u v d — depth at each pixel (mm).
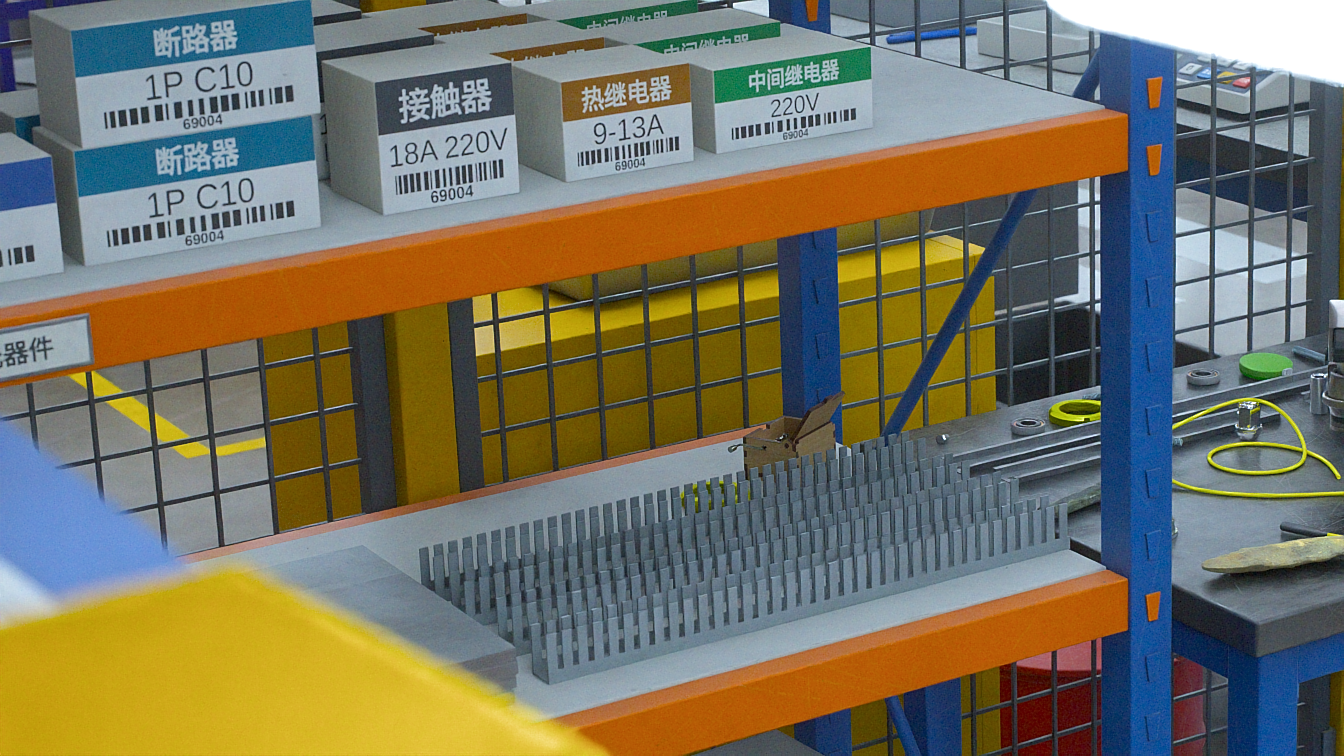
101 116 1903
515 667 2137
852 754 3075
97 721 395
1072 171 2203
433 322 2609
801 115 2168
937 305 2996
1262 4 485
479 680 2125
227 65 1934
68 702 393
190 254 1940
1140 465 2299
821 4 2608
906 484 2540
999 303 4741
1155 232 2250
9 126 2015
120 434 5527
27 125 2009
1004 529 2377
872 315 2959
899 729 2689
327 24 2192
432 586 2352
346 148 2051
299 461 3101
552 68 2105
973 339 3028
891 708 2694
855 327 2952
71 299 1857
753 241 2079
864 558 2284
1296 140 3408
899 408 2588
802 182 2087
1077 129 2196
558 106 2069
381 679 416
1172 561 2459
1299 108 3561
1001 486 2424
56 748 393
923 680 2245
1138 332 2267
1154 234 2250
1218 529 2524
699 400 2791
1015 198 2385
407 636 2162
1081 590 2304
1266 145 3399
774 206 2081
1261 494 2591
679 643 2218
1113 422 2304
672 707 2137
